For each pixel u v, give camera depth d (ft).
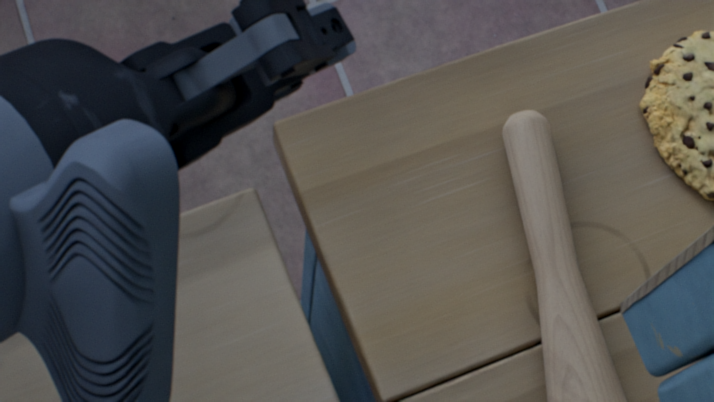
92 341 1.029
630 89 2.391
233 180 5.065
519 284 2.252
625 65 2.400
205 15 5.193
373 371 2.156
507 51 2.350
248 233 2.157
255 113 1.364
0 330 1.046
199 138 1.297
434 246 2.231
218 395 2.082
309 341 2.140
